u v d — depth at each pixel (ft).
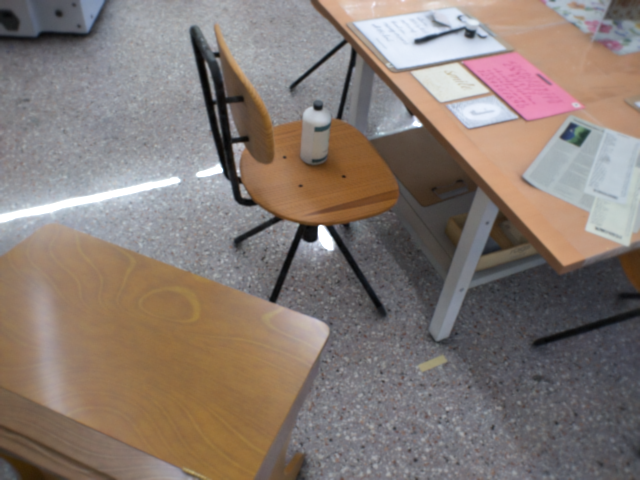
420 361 5.578
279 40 9.598
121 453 2.545
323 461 4.852
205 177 7.168
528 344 5.798
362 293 6.095
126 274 3.398
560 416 5.282
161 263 3.508
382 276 6.273
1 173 6.968
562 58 4.686
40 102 7.987
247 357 3.034
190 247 6.369
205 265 6.209
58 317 3.084
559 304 6.175
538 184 3.568
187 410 2.744
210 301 3.314
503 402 5.339
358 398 5.267
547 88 4.347
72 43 9.092
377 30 4.755
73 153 7.306
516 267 5.327
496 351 5.715
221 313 3.252
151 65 8.816
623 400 5.439
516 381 5.500
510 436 5.117
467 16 5.059
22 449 2.527
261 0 10.543
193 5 10.232
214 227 6.599
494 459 4.964
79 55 8.869
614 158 3.805
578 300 6.231
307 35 9.777
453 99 4.153
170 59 8.968
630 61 4.729
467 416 5.219
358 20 4.894
